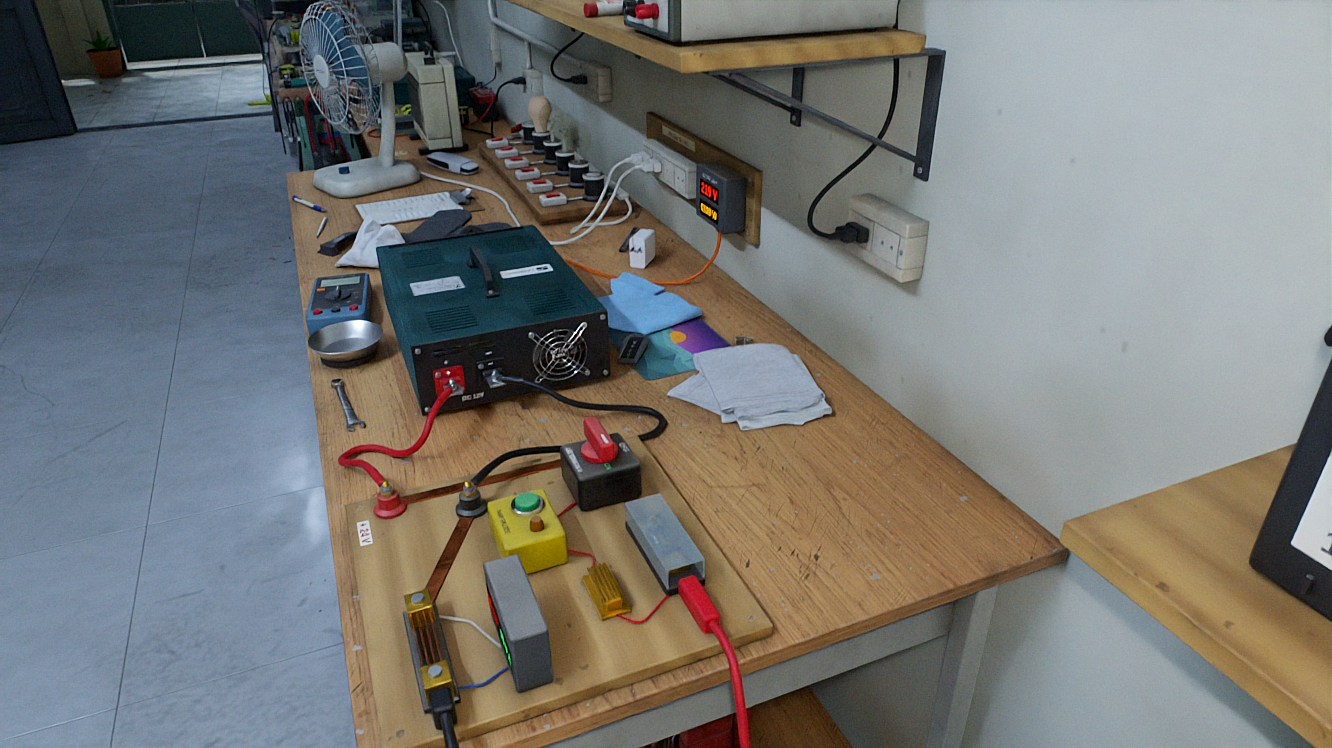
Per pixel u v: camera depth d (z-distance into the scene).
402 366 1.234
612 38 0.957
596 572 0.809
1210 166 0.672
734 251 1.493
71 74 7.627
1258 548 0.499
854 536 0.903
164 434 2.510
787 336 1.308
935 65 0.931
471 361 1.095
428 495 0.942
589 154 2.148
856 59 0.878
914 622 0.959
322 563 2.022
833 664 0.933
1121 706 0.871
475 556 0.858
